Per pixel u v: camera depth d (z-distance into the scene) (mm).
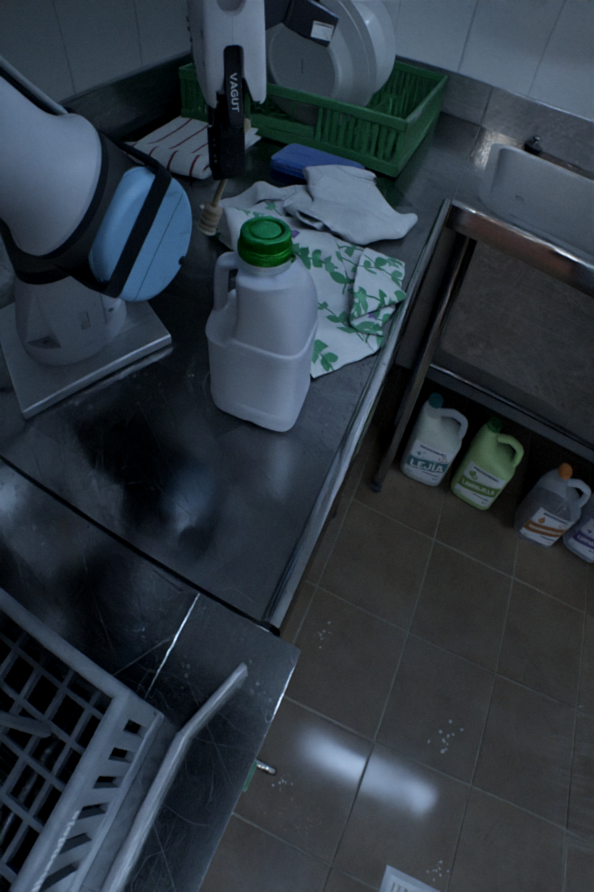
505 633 1254
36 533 351
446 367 1705
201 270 555
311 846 932
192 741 284
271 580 353
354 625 1241
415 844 944
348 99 747
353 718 1106
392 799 1000
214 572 352
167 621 327
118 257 279
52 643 216
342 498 1456
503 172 1031
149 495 382
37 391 415
